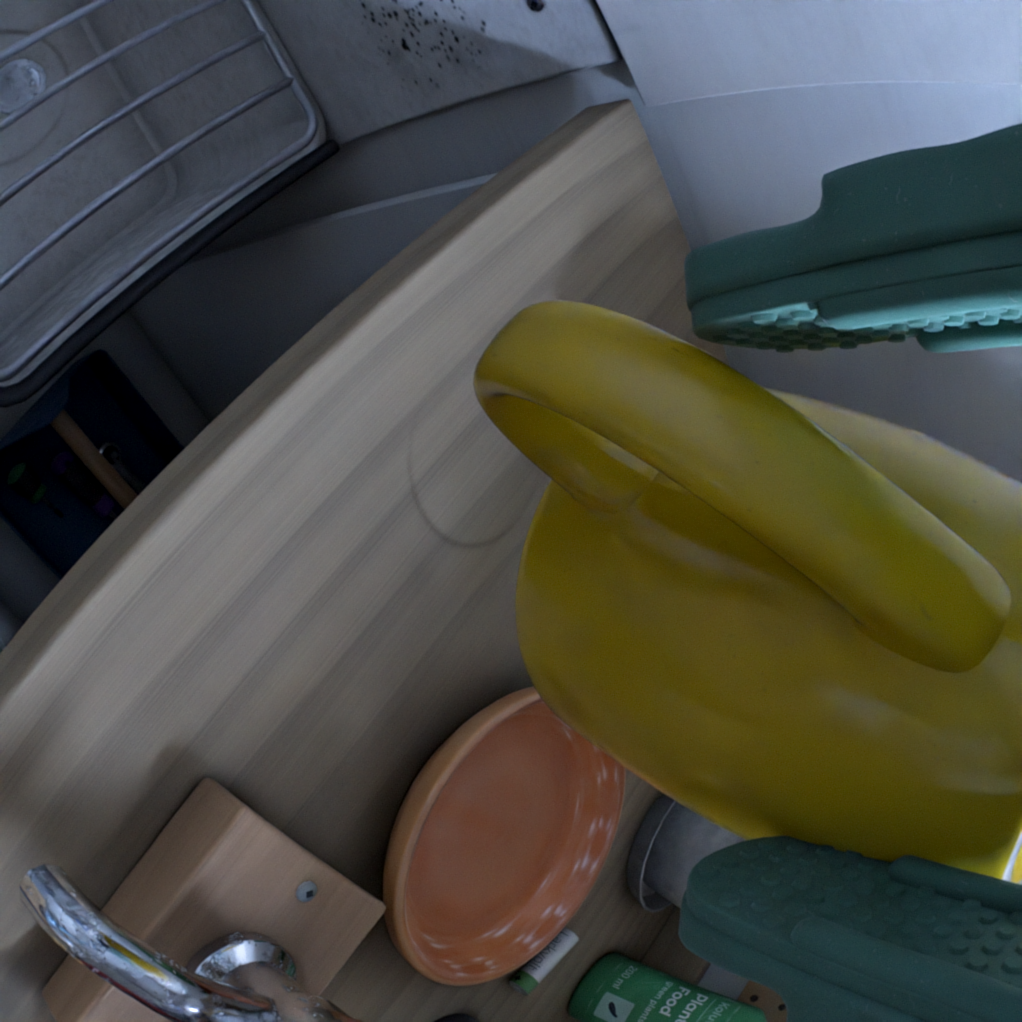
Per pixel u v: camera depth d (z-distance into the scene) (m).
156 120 0.611
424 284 0.299
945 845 0.086
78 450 0.742
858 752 0.095
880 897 0.084
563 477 0.139
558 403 0.102
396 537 0.304
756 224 0.433
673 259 0.430
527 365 0.106
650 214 0.409
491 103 0.469
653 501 0.132
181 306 0.836
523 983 0.391
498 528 0.347
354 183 0.599
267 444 0.257
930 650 0.087
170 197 0.657
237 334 0.808
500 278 0.329
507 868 0.366
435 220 0.521
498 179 0.351
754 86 0.347
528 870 0.382
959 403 0.432
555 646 0.147
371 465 0.291
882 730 0.093
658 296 0.422
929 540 0.089
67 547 0.904
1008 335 0.076
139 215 0.640
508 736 0.356
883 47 0.284
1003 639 0.085
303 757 0.282
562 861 0.399
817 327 0.089
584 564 0.140
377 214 0.548
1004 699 0.082
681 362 0.097
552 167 0.345
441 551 0.323
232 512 0.250
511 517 0.353
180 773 0.243
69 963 0.200
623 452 0.138
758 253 0.083
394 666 0.311
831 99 0.341
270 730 0.270
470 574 0.337
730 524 0.119
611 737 0.142
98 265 0.584
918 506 0.091
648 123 0.421
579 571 0.140
